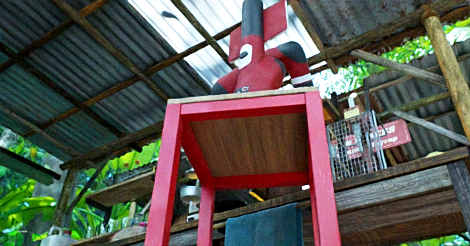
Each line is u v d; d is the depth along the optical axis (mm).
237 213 1447
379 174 1215
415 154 3929
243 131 1059
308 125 869
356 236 1595
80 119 3359
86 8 2454
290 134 1068
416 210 1388
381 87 3217
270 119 1015
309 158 1100
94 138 3545
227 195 4763
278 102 922
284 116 1004
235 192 4703
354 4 2359
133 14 2499
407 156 3962
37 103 3226
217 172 1241
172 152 882
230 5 2426
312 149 832
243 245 1298
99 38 2564
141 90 3027
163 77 2910
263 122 1025
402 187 1167
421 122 3047
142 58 2779
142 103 3164
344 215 1430
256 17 1372
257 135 1074
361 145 1571
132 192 2678
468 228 1016
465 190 1065
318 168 803
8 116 3357
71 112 3234
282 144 1108
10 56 2720
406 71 2157
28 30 2661
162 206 806
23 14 2567
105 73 2929
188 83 2964
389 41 2519
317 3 2386
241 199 4801
